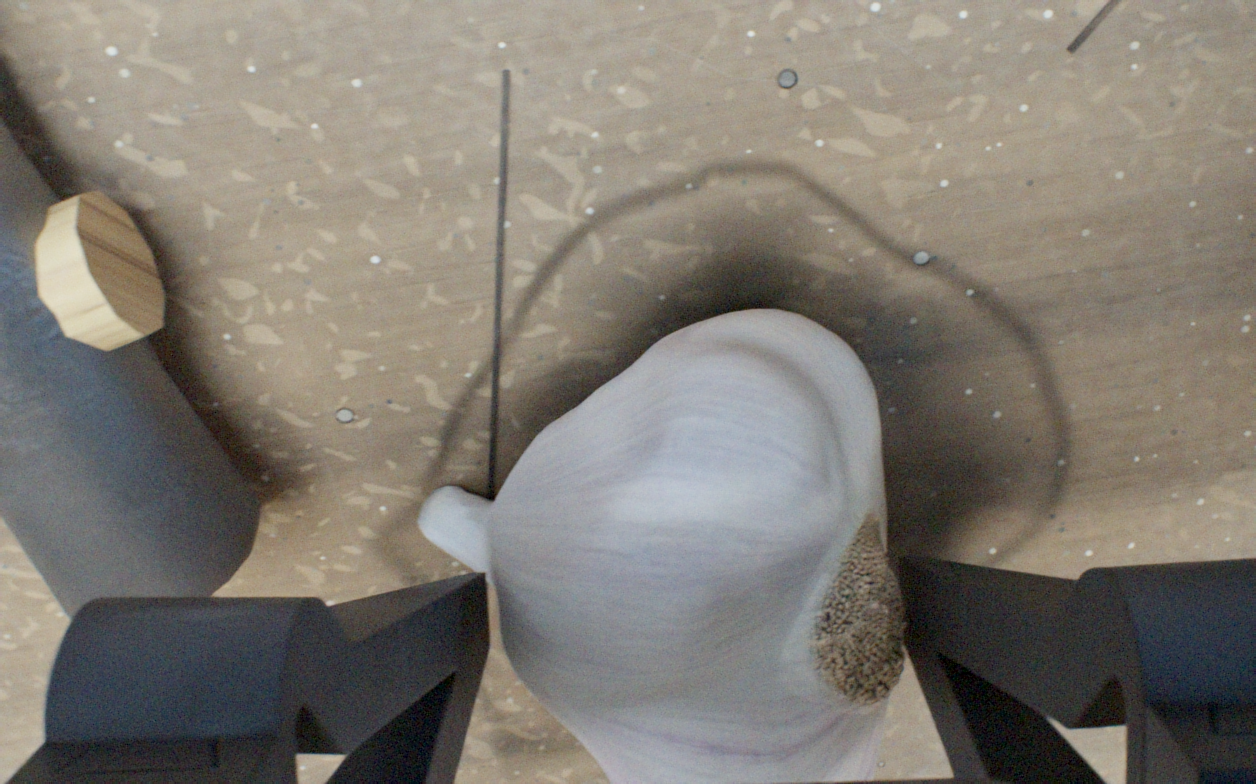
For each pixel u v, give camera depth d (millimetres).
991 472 225
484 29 188
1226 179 203
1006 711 173
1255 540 233
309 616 131
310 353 210
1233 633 123
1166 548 233
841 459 181
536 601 176
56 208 181
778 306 209
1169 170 202
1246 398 220
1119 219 205
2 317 175
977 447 222
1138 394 219
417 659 165
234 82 190
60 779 117
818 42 191
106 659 126
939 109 196
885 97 195
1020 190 202
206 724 124
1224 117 199
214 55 188
